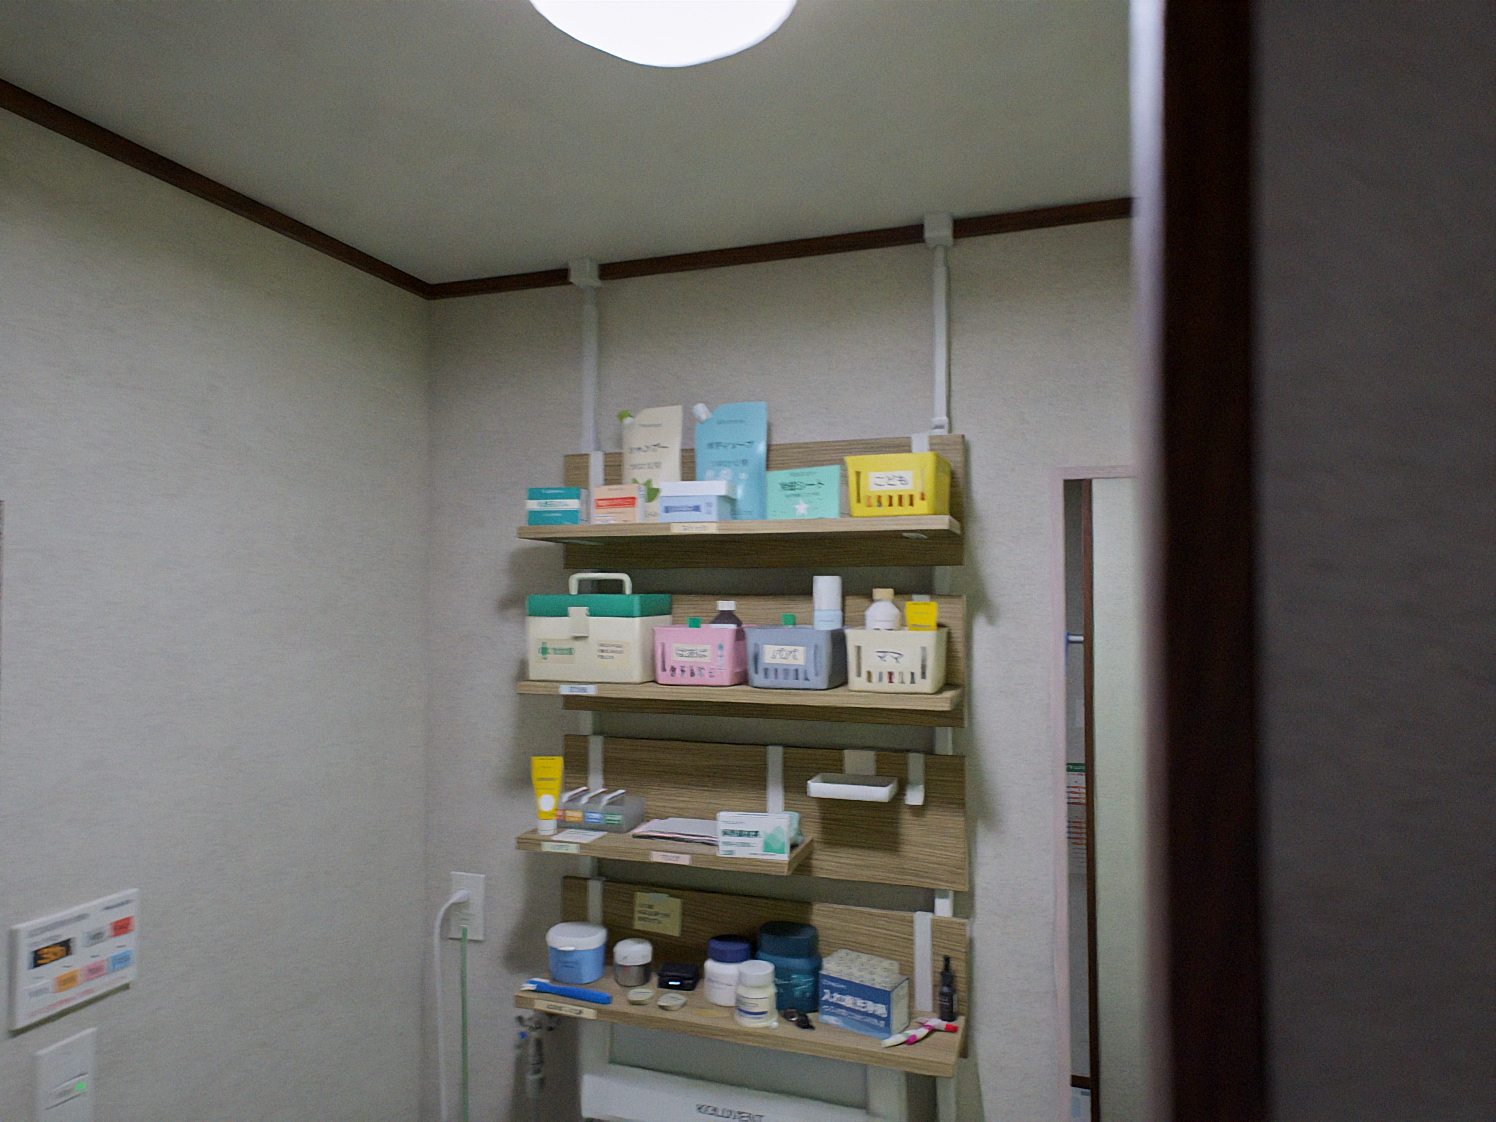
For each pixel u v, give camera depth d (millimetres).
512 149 1282
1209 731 225
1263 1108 219
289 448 1535
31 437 1162
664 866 1678
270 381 1501
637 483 1576
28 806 1156
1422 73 218
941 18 992
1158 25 232
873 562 1525
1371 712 218
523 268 1752
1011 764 1493
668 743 1633
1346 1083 218
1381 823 217
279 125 1222
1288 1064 222
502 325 1811
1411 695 215
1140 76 279
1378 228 220
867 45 1040
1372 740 217
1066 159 1314
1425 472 215
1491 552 211
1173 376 229
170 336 1338
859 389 1585
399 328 1786
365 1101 1690
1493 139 213
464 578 1826
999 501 1508
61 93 1151
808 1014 1467
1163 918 228
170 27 1015
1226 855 223
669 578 1688
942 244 1522
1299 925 221
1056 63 1077
